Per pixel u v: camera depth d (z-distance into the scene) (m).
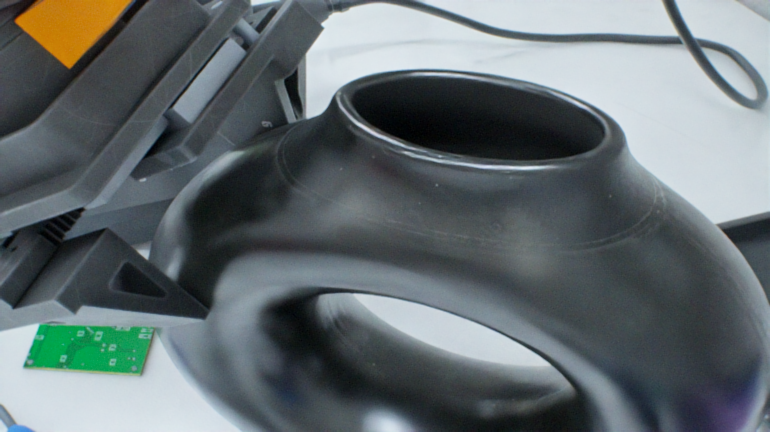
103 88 0.296
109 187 0.294
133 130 0.295
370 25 0.690
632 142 0.587
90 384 0.452
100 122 0.292
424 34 0.680
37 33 0.287
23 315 0.304
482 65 0.650
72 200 0.280
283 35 0.351
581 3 0.714
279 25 0.351
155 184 0.512
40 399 0.444
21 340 0.472
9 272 0.306
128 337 0.470
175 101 0.314
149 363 0.462
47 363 0.457
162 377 0.455
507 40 0.674
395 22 0.693
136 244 0.523
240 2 0.340
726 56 0.661
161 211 0.502
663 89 0.630
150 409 0.441
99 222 0.494
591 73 0.643
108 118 0.294
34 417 0.437
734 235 0.509
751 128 0.598
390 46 0.668
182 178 0.515
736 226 0.506
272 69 0.348
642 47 0.668
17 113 0.298
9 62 0.289
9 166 0.294
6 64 0.289
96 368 0.455
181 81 0.313
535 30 0.684
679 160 0.574
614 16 0.700
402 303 0.490
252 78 0.335
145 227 0.504
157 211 0.501
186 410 0.441
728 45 0.672
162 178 0.515
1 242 0.332
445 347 0.469
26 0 0.288
